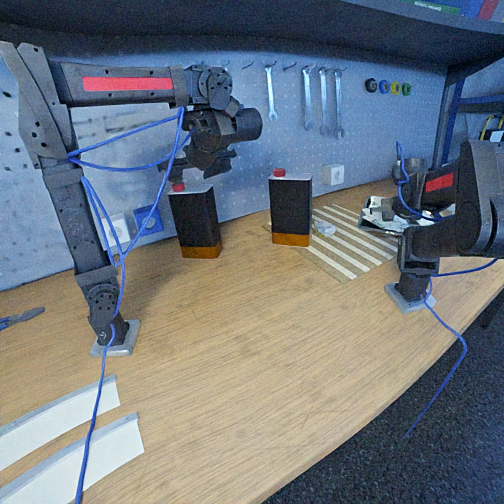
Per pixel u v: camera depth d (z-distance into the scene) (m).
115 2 0.379
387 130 1.100
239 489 0.248
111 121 0.596
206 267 0.677
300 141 0.905
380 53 0.899
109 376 0.386
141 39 0.543
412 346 0.400
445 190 0.300
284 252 0.712
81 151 0.286
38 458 0.285
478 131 1.670
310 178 0.628
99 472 0.266
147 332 0.485
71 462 0.277
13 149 0.511
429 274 0.453
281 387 0.369
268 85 0.732
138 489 0.252
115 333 0.427
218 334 0.474
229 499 0.241
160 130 0.670
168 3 0.399
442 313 0.454
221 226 0.890
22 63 0.226
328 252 0.684
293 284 0.588
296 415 0.326
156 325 0.502
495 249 0.197
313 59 0.784
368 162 1.121
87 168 0.614
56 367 0.405
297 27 0.585
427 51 0.845
